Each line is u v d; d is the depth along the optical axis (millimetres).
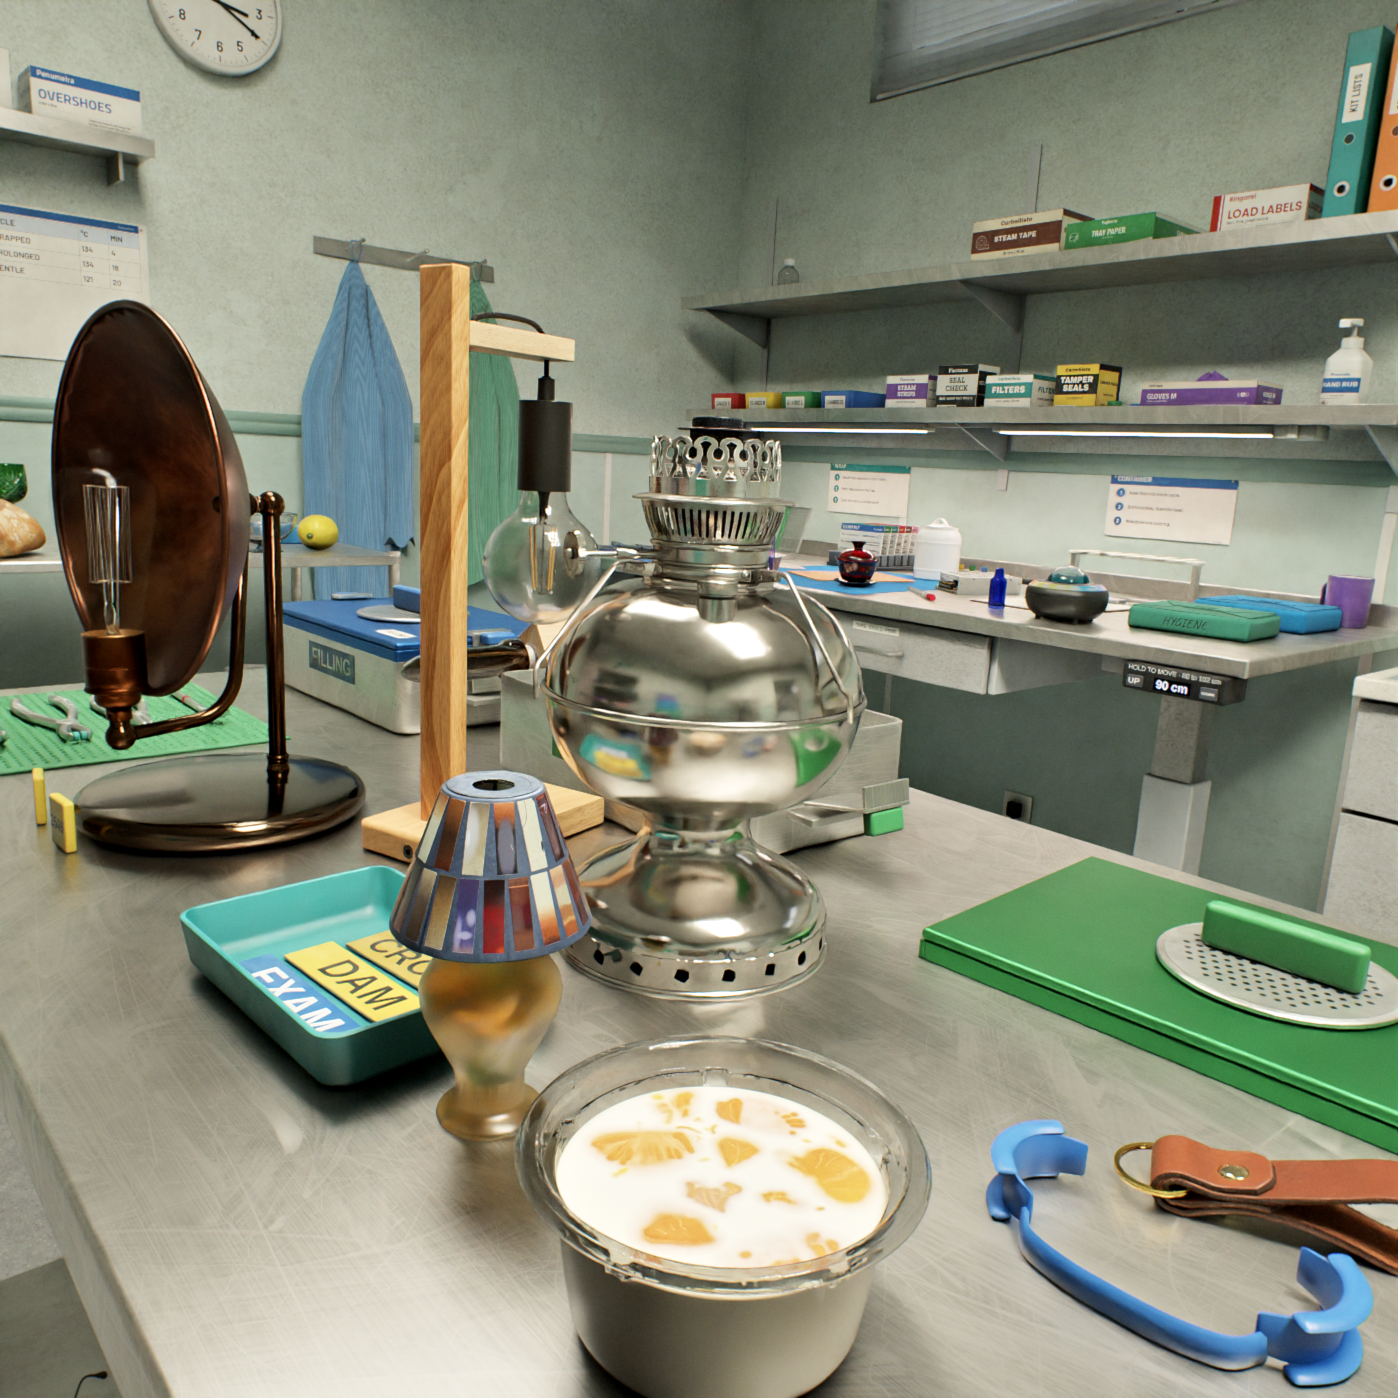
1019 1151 425
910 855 800
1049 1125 435
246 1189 408
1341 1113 478
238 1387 322
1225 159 2387
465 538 714
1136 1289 379
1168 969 584
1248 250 2127
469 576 3021
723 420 572
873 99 3088
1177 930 629
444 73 2794
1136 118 2524
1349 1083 484
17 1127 476
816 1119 384
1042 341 2754
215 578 783
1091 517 2700
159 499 810
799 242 3325
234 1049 501
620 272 3242
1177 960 589
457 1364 334
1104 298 2622
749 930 574
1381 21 2146
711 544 566
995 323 2849
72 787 861
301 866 723
